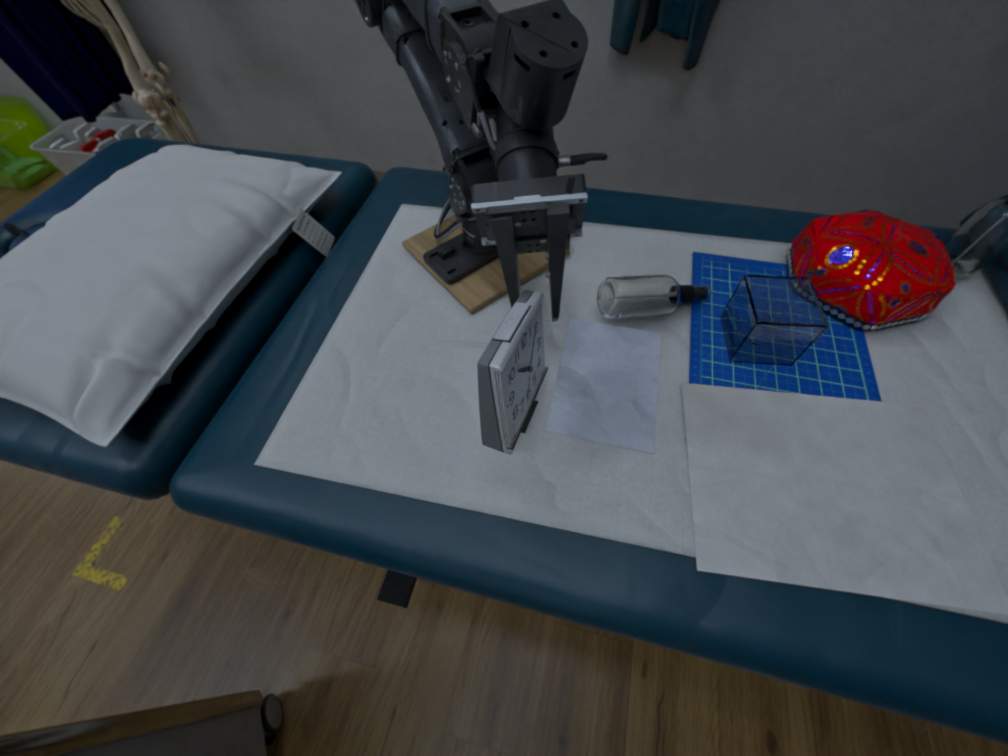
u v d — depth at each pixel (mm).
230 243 586
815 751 863
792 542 417
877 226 536
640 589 403
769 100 1318
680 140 1479
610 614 399
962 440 467
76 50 1486
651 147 1522
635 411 501
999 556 403
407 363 553
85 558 1124
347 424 508
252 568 1096
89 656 1002
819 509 432
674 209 712
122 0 1549
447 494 457
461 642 989
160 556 1121
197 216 581
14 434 522
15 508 1208
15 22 1377
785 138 1394
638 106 1422
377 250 680
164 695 955
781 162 1458
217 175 634
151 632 1024
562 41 314
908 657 366
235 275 593
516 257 386
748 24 1183
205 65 1680
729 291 597
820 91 1268
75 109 1570
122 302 503
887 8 1092
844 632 378
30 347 475
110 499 1212
